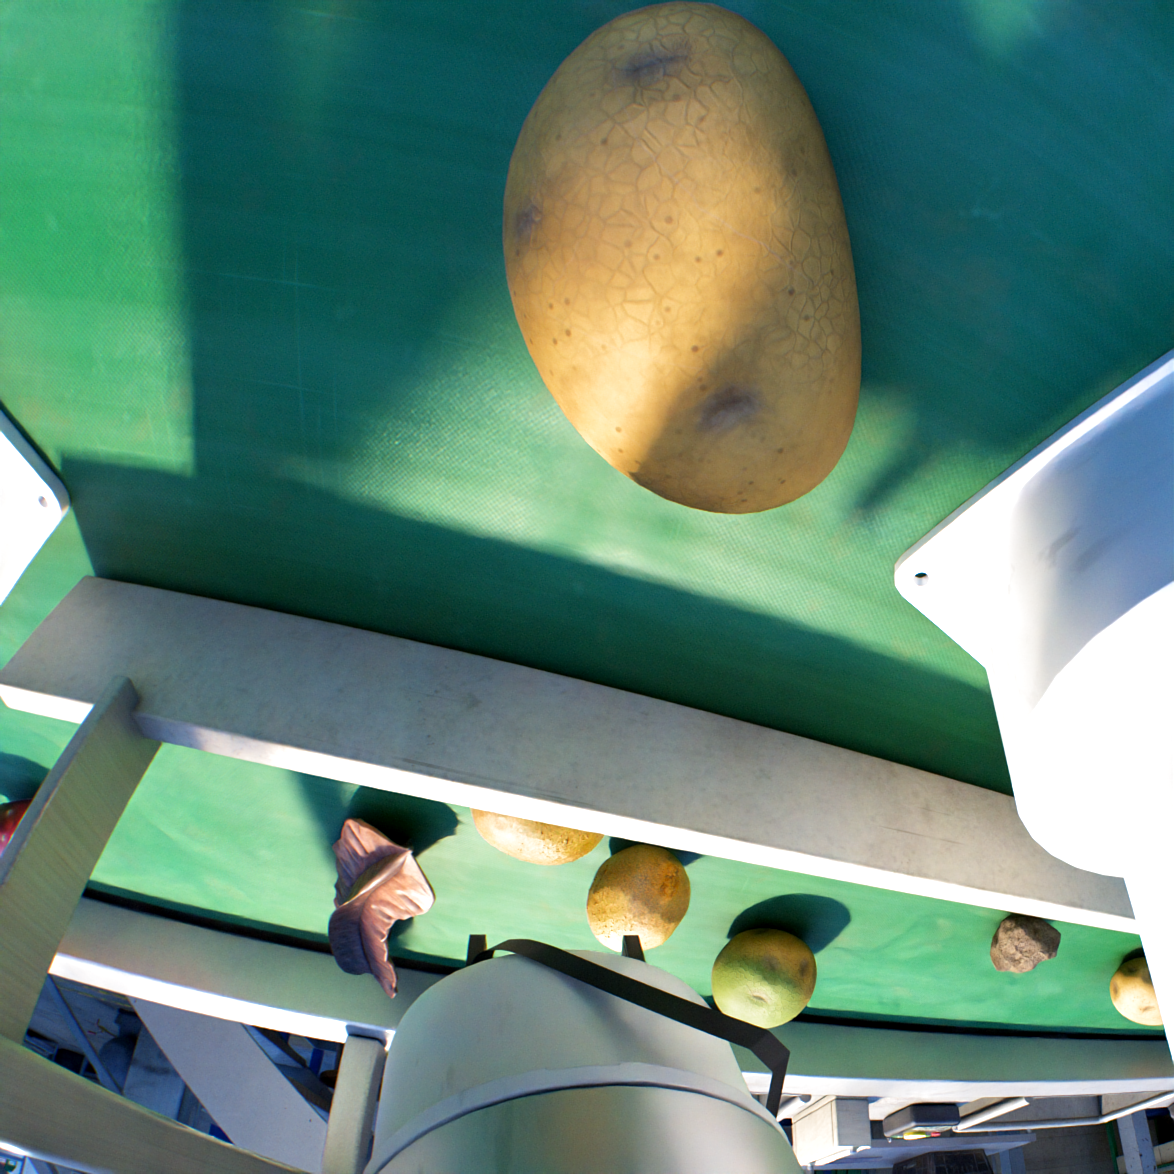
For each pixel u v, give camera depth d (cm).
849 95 7.6
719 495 10.7
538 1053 8.9
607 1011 10.4
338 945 25.9
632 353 7.5
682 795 19.0
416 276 8.2
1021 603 14.6
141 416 7.1
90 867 8.5
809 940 38.1
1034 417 14.4
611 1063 9.4
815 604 18.7
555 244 6.0
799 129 6.1
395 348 9.4
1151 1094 80.8
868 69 7.2
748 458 10.0
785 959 33.1
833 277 8.2
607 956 12.1
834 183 7.3
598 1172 6.3
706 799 19.4
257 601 13.1
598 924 25.5
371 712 14.2
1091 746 14.5
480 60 5.0
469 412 11.3
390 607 15.1
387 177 6.2
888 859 22.2
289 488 10.9
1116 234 10.5
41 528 7.0
